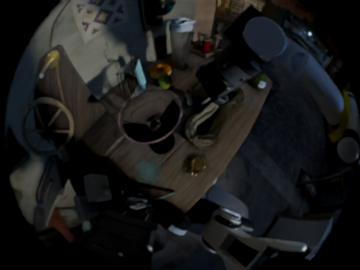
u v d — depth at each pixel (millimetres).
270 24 61
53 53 65
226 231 288
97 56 267
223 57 173
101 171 283
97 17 141
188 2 293
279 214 738
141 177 284
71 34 115
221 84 229
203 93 400
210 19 481
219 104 276
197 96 393
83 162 269
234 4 2966
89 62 257
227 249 246
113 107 377
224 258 186
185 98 389
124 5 166
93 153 283
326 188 539
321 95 68
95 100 278
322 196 525
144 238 94
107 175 280
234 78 189
